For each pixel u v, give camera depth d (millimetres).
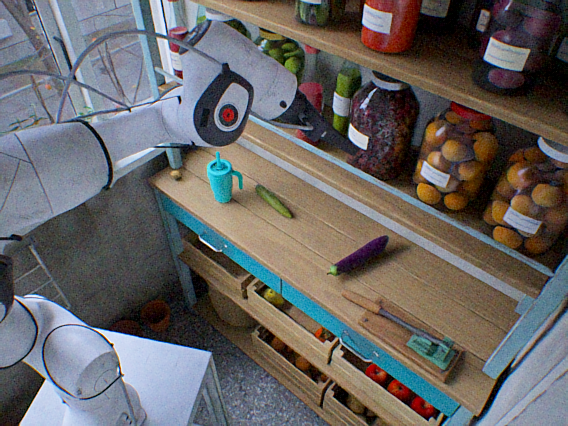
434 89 720
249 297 1597
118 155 651
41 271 1489
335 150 1101
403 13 725
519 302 1172
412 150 1106
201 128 620
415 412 1260
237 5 930
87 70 1288
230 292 1663
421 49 798
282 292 1323
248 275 1592
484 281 1231
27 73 555
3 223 490
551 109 665
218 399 1309
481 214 955
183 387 1081
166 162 1711
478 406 985
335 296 1188
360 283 1219
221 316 1974
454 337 1106
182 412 1039
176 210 1516
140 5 1135
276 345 1844
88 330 784
